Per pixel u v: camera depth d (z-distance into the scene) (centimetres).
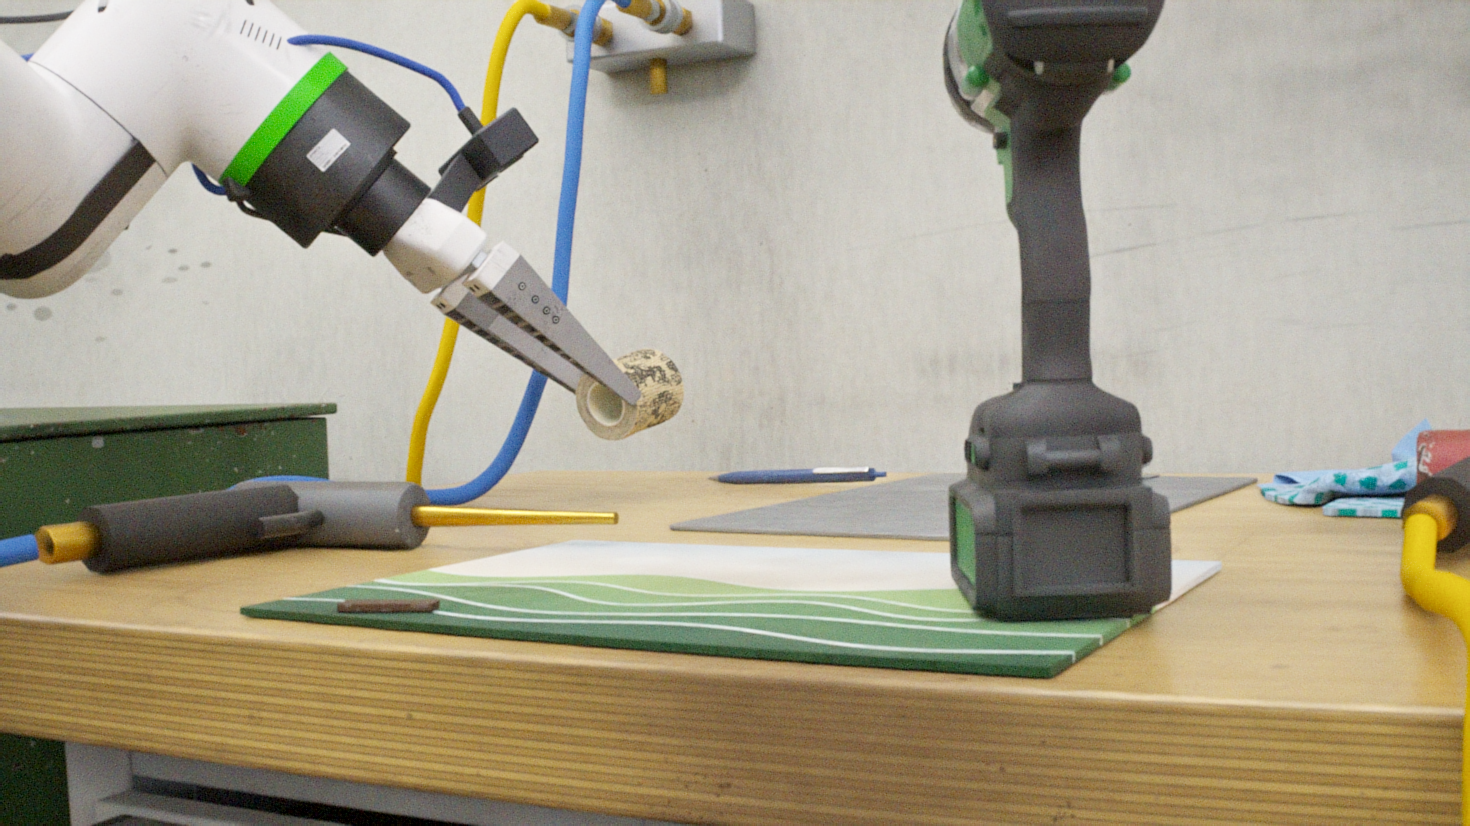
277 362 150.6
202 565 75.7
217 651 56.7
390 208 94.8
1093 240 116.0
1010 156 55.1
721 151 128.9
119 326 159.9
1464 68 103.9
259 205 93.9
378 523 79.1
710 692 47.9
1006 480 51.9
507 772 51.3
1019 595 50.8
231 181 92.5
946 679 45.2
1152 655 47.3
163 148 90.1
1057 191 52.7
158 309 157.3
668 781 48.7
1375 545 69.1
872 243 123.6
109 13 88.1
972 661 45.7
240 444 121.6
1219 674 44.2
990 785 44.1
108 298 160.4
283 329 150.1
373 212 94.7
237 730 56.5
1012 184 54.9
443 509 79.1
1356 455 108.4
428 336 142.6
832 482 108.1
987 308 119.8
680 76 130.3
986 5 47.1
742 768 47.6
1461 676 42.2
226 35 89.5
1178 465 114.0
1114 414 51.5
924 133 121.3
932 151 121.1
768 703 47.1
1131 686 43.2
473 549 79.5
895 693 45.3
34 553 69.9
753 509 92.2
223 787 65.0
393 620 56.0
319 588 67.1
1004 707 43.9
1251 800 41.0
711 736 48.0
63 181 85.1
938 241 121.2
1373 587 57.8
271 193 92.5
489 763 51.6
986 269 119.7
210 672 56.9
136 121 88.1
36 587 69.1
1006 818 44.0
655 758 48.9
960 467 121.3
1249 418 111.6
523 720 51.0
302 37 91.9
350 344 146.5
